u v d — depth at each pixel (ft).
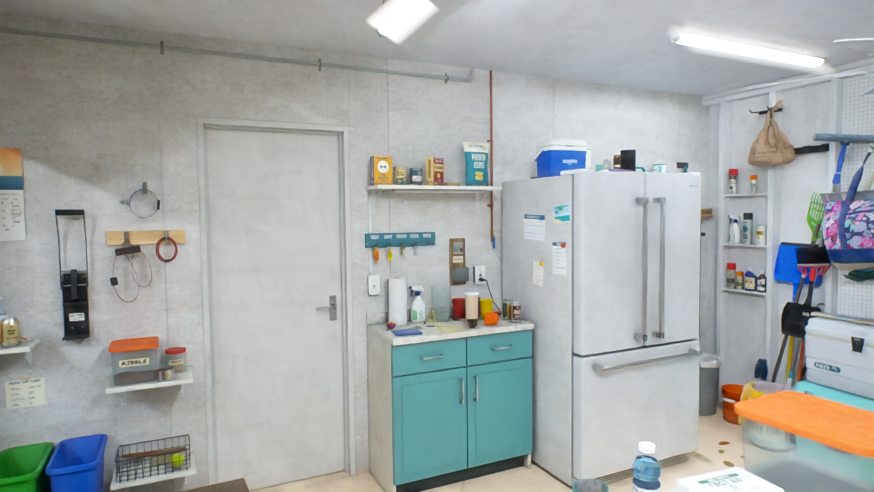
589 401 9.878
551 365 10.579
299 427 10.649
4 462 8.233
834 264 11.271
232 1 7.871
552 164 10.602
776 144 12.422
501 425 10.677
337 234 10.815
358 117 10.637
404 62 10.999
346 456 10.983
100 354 8.937
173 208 9.310
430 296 11.466
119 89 8.897
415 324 10.866
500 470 10.997
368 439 10.988
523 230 11.272
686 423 10.993
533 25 9.014
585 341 9.794
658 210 10.423
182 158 9.337
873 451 4.492
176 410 9.461
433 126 11.333
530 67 11.613
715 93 14.344
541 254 10.750
